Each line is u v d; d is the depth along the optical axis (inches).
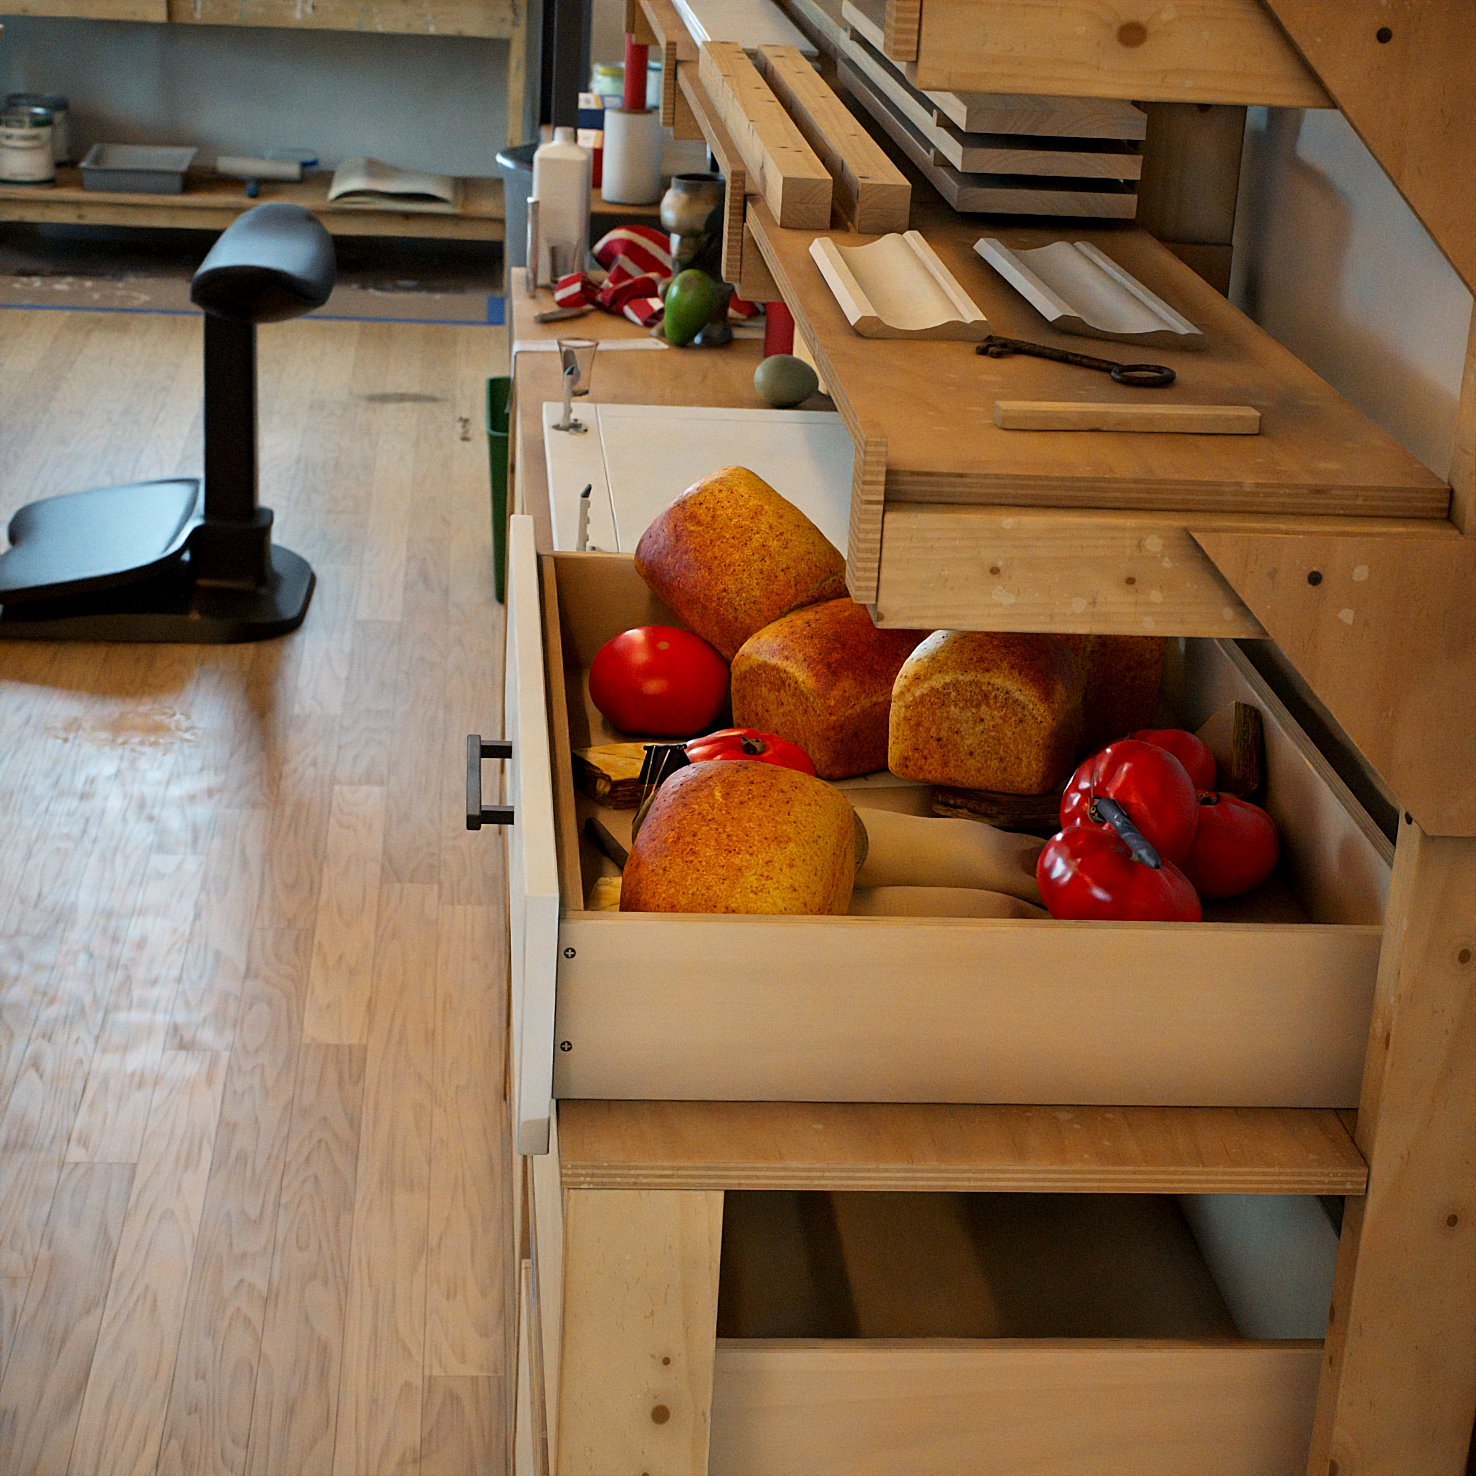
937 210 91.29
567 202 154.16
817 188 86.55
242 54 331.14
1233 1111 68.54
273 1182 130.50
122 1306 120.04
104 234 336.28
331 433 257.64
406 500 238.32
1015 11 56.69
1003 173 88.02
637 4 155.10
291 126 334.34
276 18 305.72
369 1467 110.29
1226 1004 67.73
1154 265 84.34
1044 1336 85.03
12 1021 144.30
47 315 296.60
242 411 204.45
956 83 57.07
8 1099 136.55
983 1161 65.52
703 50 116.58
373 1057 142.75
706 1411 67.03
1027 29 56.82
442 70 333.56
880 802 84.26
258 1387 114.98
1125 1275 88.59
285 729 185.79
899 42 56.71
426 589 215.63
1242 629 61.49
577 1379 66.46
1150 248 86.97
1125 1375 71.02
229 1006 147.25
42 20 328.09
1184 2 56.89
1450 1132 66.09
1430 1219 66.83
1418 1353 68.06
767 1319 85.07
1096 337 74.19
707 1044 67.00
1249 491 61.32
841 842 70.00
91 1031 143.74
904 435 63.33
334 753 182.19
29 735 182.23
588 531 106.55
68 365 276.50
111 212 312.00
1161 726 91.92
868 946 66.48
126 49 329.92
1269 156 92.30
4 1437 110.82
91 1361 116.07
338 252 336.71
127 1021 145.00
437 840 169.61
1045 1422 71.28
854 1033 67.21
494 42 332.95
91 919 156.39
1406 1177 66.40
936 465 61.01
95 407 261.79
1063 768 82.59
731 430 122.17
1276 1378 71.43
